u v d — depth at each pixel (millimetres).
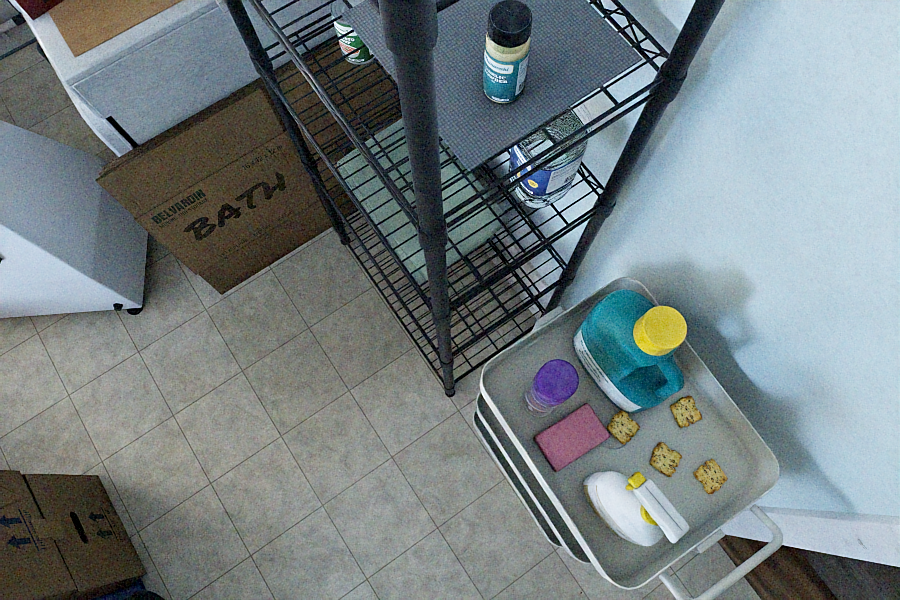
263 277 1849
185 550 1626
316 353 1780
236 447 1704
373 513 1651
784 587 1585
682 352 1034
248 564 1615
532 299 1302
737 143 708
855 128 562
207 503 1661
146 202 1383
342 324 1805
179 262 1865
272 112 1397
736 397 1071
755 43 605
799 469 1023
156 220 1444
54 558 1298
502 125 643
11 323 1813
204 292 1837
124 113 1196
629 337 855
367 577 1604
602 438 1005
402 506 1656
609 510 874
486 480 1674
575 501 998
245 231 1668
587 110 952
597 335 902
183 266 1862
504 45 563
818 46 547
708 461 1009
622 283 1060
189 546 1629
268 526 1643
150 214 1418
